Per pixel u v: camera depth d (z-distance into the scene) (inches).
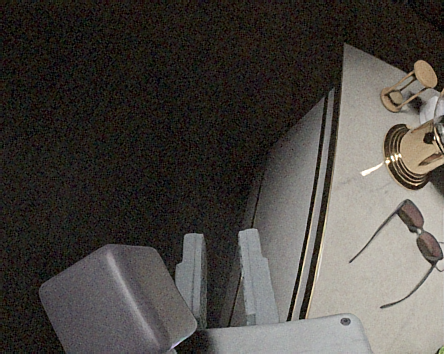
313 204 28.21
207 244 50.49
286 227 32.63
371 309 20.92
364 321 20.58
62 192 47.86
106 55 55.30
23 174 47.11
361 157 23.91
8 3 54.07
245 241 7.69
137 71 55.66
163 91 55.64
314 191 28.79
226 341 4.72
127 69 55.39
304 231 28.39
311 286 20.79
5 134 47.95
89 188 48.95
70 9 56.38
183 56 58.24
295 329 4.79
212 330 4.97
